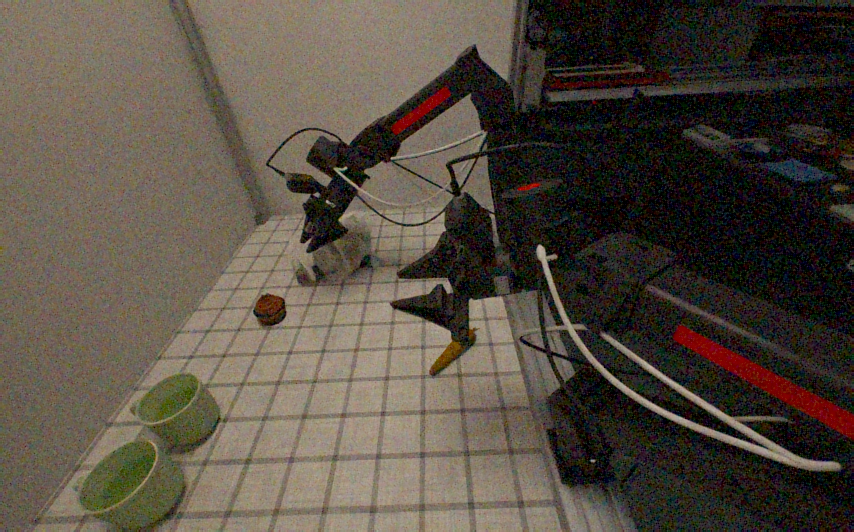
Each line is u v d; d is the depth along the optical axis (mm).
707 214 1537
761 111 1930
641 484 1225
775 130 1628
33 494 473
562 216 331
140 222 665
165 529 456
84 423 544
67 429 520
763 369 215
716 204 1485
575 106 2261
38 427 483
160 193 716
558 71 1971
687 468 293
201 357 680
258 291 831
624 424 336
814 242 1108
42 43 510
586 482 437
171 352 694
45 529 462
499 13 807
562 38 2516
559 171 1817
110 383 590
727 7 2180
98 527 461
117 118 626
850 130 1564
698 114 1941
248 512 467
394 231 1019
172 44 769
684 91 1636
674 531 1115
